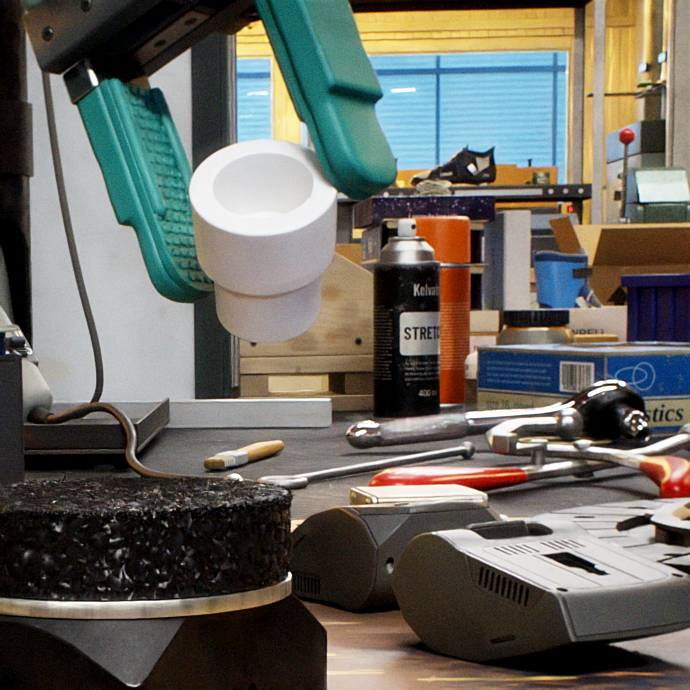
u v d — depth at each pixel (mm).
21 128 1646
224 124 1971
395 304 1942
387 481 1205
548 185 6980
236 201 644
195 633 490
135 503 499
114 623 483
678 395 1720
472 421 1625
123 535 481
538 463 1316
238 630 505
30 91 1995
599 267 3999
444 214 3518
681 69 7370
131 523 481
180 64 1972
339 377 2190
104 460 1500
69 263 2012
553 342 2155
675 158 7413
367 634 711
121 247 2003
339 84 614
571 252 4102
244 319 644
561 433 1522
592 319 3578
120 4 647
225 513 488
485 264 3444
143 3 647
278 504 504
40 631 485
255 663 512
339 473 1397
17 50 1641
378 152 623
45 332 2024
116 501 500
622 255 3974
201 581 487
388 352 1952
